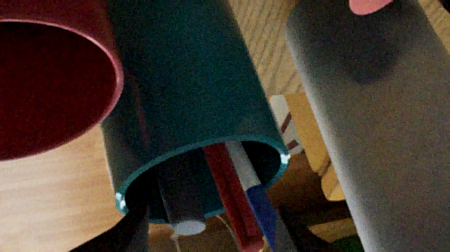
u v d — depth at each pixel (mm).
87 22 202
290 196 2716
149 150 277
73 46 261
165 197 298
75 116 251
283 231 194
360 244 2562
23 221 2241
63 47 265
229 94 287
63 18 194
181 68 289
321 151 1597
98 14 212
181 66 290
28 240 2382
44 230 2347
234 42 311
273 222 317
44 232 2361
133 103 289
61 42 266
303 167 2504
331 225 2400
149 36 299
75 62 258
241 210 252
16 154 249
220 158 269
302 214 2938
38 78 264
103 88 241
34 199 2129
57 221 2314
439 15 434
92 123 245
